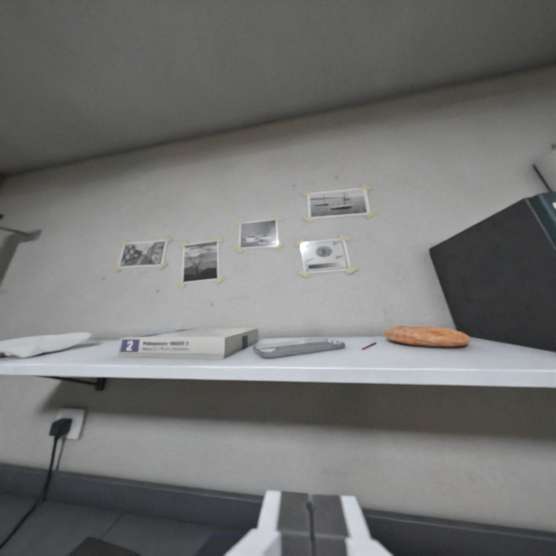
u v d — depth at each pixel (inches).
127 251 24.13
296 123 26.18
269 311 18.58
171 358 10.75
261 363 9.02
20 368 10.62
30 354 12.37
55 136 28.22
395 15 17.72
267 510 2.09
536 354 8.79
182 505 14.42
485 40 19.64
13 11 16.66
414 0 16.89
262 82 22.52
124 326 20.88
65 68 20.59
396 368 7.58
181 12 17.07
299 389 16.03
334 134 24.33
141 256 23.48
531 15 18.04
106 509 15.22
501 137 20.10
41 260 26.48
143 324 20.55
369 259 18.47
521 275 10.01
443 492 12.67
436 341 10.46
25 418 19.52
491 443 13.00
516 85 21.83
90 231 26.59
